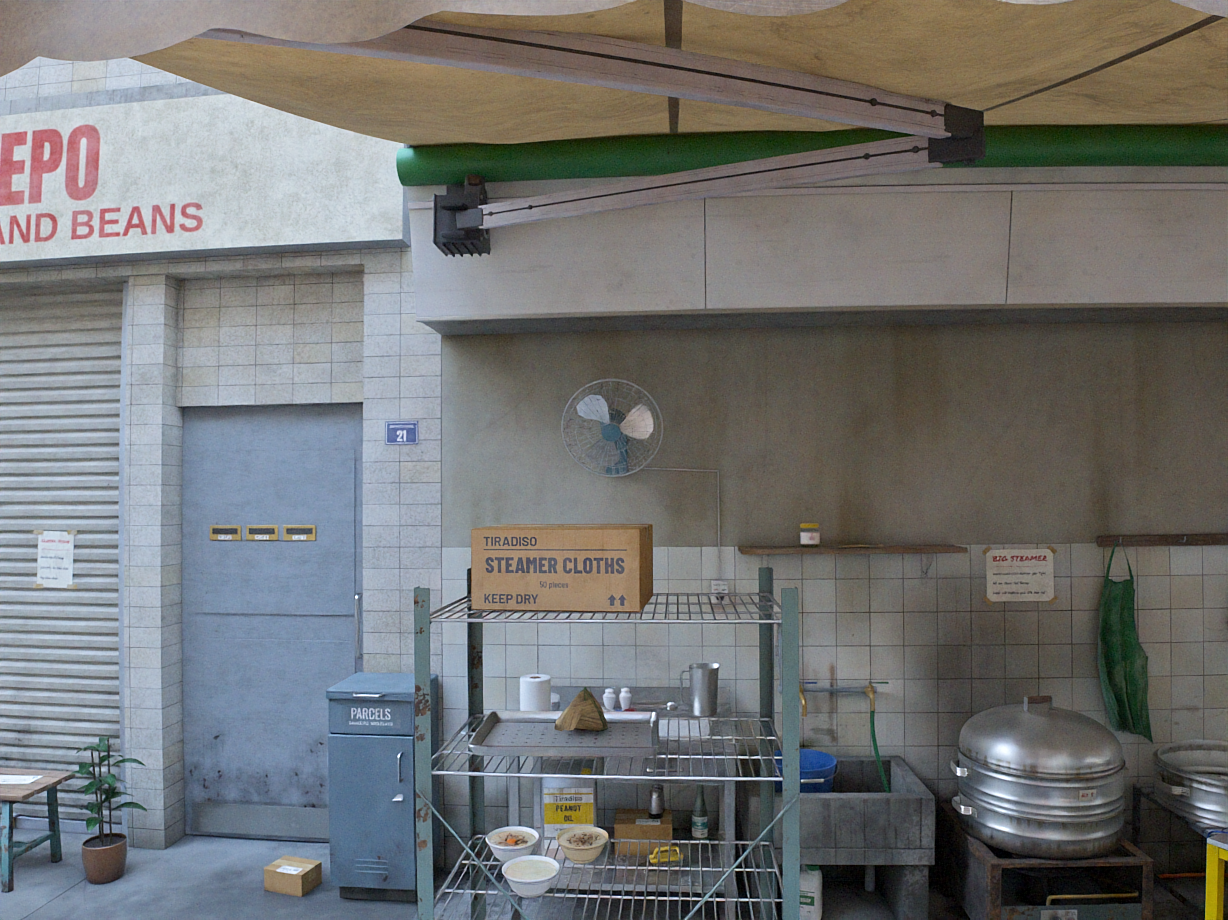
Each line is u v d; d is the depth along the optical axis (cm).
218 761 407.5
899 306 331.6
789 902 152.4
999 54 152.2
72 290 419.6
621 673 373.6
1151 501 357.4
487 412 382.9
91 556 411.9
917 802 310.9
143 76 403.7
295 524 408.5
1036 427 362.7
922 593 364.2
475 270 341.9
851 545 351.8
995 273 326.3
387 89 173.4
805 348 372.2
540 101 195.1
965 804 316.7
